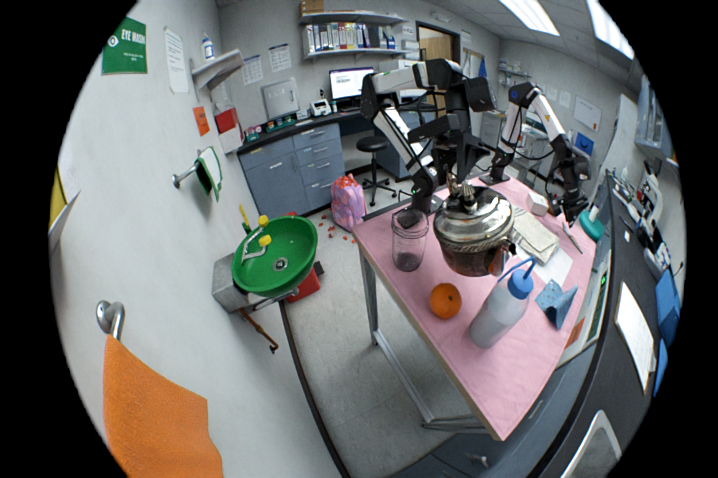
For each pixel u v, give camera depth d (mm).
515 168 1828
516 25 1228
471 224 263
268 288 454
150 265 218
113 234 119
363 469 637
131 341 113
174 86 316
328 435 774
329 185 1961
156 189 271
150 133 230
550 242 433
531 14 715
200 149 584
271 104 1650
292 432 492
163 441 53
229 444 206
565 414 162
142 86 144
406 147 485
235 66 698
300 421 613
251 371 487
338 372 1039
